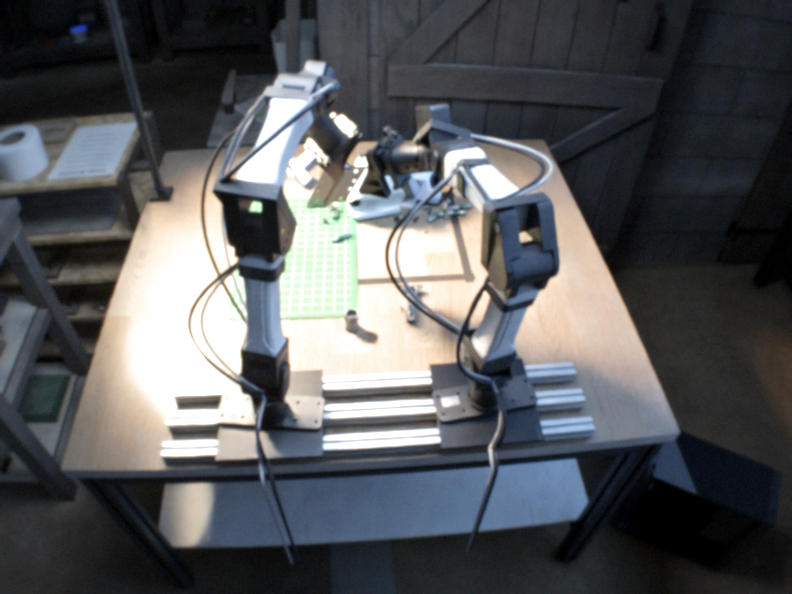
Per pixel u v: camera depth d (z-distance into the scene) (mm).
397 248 976
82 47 3902
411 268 1440
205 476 1105
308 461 1070
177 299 1344
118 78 3918
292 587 1634
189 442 1052
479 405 1099
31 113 3582
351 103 1889
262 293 923
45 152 1616
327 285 1387
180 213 1569
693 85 1995
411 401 1134
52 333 1808
